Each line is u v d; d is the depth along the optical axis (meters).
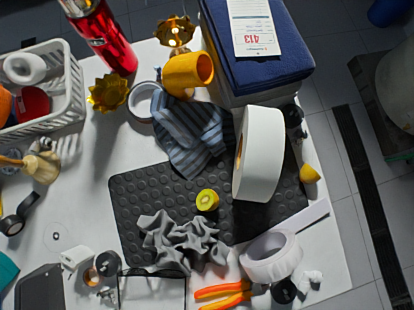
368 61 1.328
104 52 0.368
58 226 0.409
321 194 0.424
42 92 0.423
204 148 0.414
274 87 0.355
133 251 0.399
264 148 0.274
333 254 0.401
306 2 1.556
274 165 0.275
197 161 0.415
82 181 0.427
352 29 1.514
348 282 0.390
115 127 0.449
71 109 0.390
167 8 1.535
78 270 0.394
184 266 0.374
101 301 0.383
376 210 1.276
